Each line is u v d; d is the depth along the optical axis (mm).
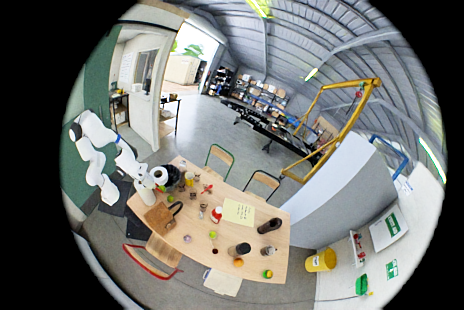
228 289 584
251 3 877
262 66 6689
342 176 775
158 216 382
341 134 1857
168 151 1860
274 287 855
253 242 736
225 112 4924
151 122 1297
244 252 451
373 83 968
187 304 339
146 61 1540
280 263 647
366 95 1212
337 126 8614
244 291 736
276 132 3760
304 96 8201
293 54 3779
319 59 3059
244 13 1775
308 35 2044
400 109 1106
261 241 765
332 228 1051
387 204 659
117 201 383
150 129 1382
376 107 2812
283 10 1066
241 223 829
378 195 650
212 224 721
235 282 672
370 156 530
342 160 850
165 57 784
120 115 1242
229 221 801
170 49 746
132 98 1201
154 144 1568
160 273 266
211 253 551
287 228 954
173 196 721
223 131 3423
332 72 3367
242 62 7041
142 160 1383
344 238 1157
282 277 545
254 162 2884
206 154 2325
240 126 4317
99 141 152
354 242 828
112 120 1172
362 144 645
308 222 1045
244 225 827
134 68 826
